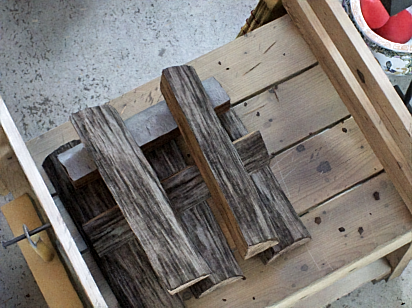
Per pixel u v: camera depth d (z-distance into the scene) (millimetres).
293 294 1923
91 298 1636
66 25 2559
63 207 1954
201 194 1887
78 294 1824
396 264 2216
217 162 1794
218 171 1787
